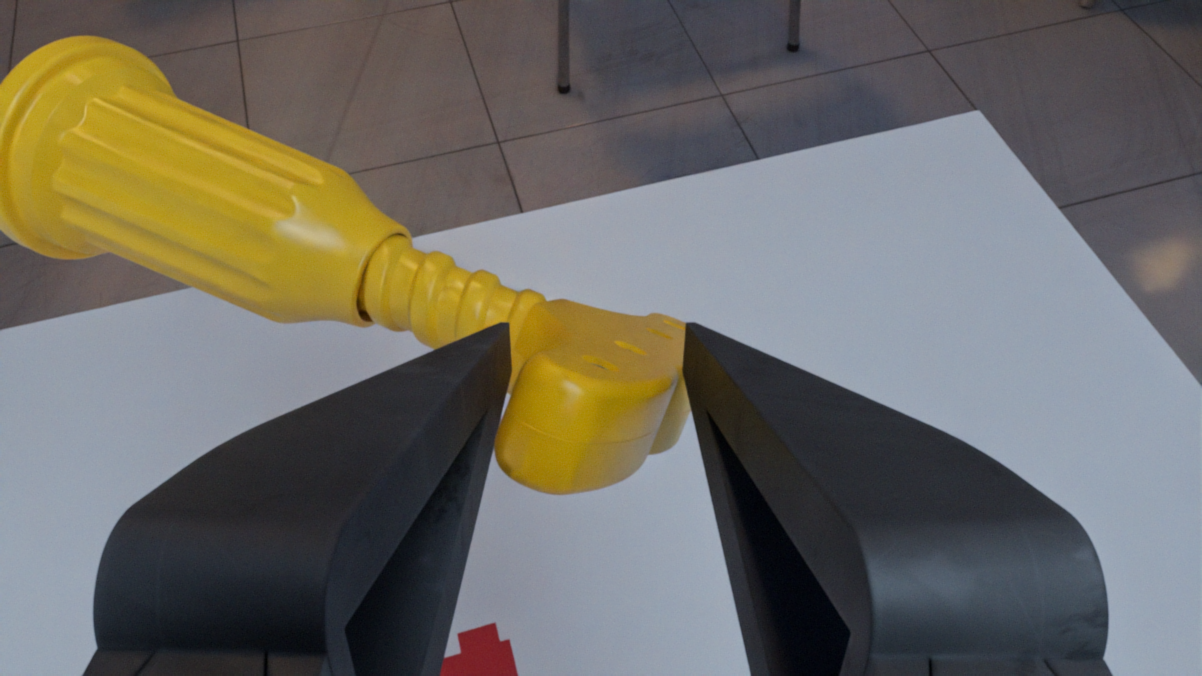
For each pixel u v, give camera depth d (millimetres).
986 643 71
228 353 503
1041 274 529
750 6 1875
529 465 120
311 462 86
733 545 118
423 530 117
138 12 1883
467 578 428
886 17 1849
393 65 1778
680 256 540
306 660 72
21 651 411
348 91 1735
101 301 1450
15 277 1480
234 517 75
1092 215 1536
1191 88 1716
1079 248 540
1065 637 71
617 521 444
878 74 1749
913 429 94
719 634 412
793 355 498
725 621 415
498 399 139
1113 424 472
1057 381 487
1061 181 1581
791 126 1668
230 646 72
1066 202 1553
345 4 1892
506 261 539
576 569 430
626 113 1692
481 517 445
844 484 82
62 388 491
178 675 70
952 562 71
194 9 1887
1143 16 1842
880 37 1813
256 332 511
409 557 114
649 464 461
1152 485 452
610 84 1740
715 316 514
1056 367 492
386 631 107
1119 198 1558
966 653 71
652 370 141
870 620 71
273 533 73
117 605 71
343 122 1686
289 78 1758
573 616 417
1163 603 418
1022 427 471
